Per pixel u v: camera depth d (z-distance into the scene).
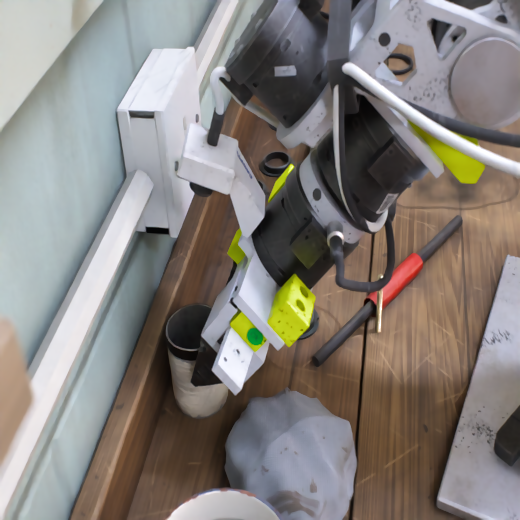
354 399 0.564
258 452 0.480
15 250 0.368
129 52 0.508
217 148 0.465
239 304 0.446
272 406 0.502
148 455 0.539
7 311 0.364
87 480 0.463
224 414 0.562
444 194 0.747
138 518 0.502
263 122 0.876
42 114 0.388
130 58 0.511
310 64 0.416
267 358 0.599
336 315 0.631
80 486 0.465
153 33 0.556
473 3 0.386
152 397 0.540
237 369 0.438
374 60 0.391
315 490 0.460
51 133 0.400
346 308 0.637
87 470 0.475
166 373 0.572
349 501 0.501
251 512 0.417
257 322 0.448
